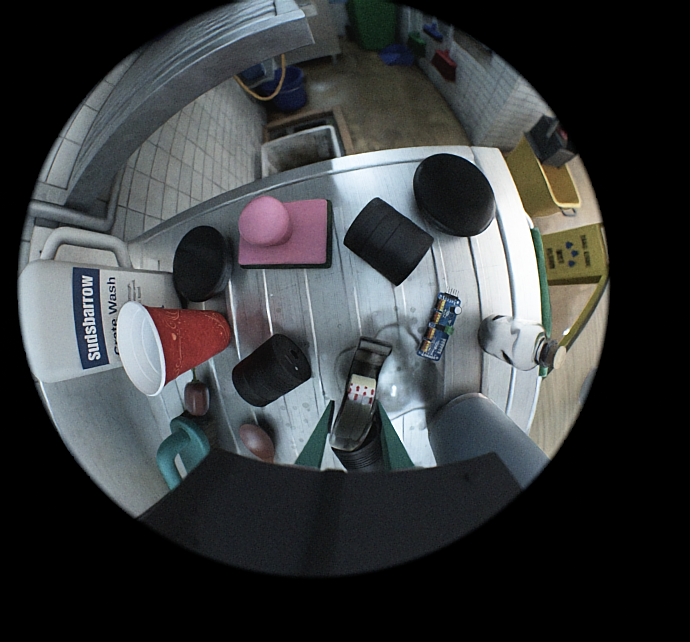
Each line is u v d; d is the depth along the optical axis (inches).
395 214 5.81
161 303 8.29
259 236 6.12
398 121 38.87
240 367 7.01
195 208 9.79
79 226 7.84
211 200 9.54
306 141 35.22
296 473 2.25
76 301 4.14
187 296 8.68
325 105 43.30
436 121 36.51
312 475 2.22
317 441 3.95
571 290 26.46
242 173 32.27
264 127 42.91
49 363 2.58
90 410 6.14
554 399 7.10
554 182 21.73
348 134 38.00
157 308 5.83
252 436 8.44
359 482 2.02
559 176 19.48
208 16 4.44
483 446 3.36
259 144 40.64
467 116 30.78
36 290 2.52
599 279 7.14
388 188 7.71
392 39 33.41
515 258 6.17
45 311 2.81
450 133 35.74
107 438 6.37
